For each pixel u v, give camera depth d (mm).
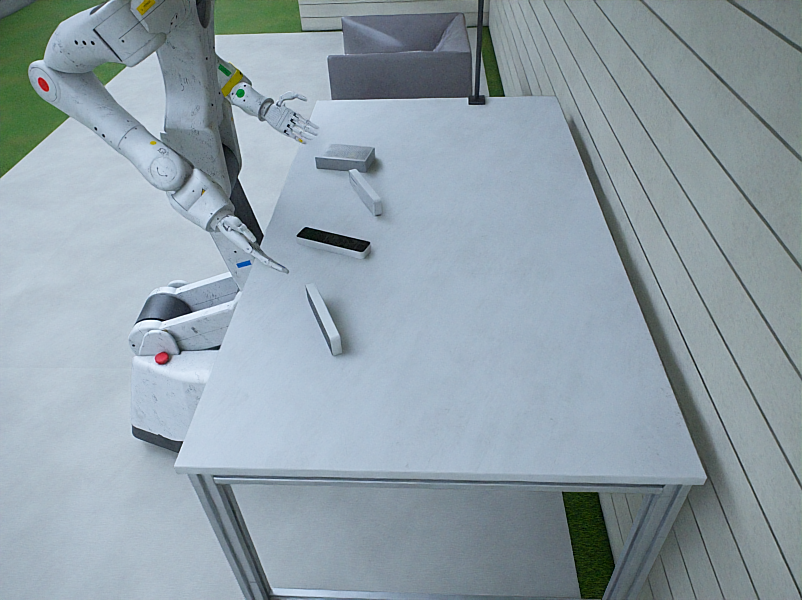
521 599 1382
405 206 1633
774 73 878
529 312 1281
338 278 1400
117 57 1118
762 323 910
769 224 891
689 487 997
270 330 1271
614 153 1657
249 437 1059
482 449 1020
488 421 1064
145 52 1100
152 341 1783
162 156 1240
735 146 992
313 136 1997
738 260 982
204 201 1258
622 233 1587
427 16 3291
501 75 4445
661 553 1315
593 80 1876
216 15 6161
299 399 1121
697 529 1135
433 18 3283
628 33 1538
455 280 1376
